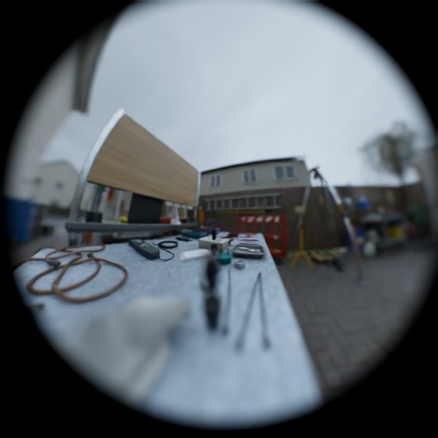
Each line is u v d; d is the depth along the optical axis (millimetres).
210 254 82
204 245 342
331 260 960
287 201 2003
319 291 547
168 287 113
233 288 127
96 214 249
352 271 565
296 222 1845
